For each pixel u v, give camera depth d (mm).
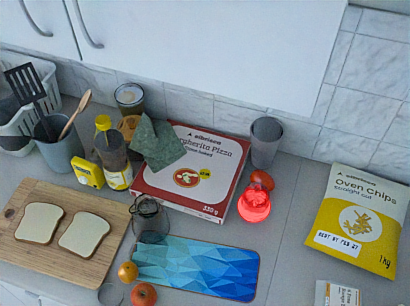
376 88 947
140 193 1130
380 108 988
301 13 511
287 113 1106
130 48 659
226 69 626
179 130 1252
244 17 543
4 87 1401
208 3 545
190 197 1118
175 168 1173
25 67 1089
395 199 1092
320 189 1166
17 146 975
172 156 1189
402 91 930
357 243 1021
